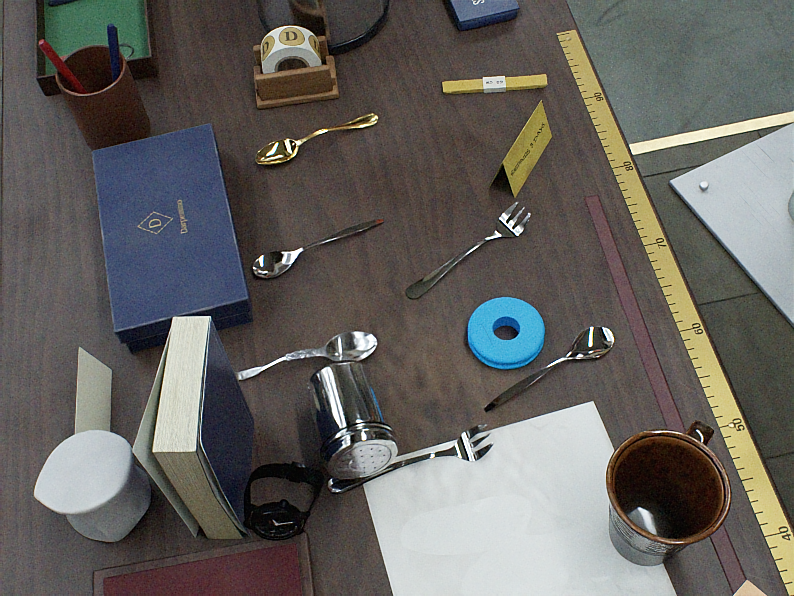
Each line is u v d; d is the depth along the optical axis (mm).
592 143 1069
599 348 936
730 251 2069
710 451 772
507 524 854
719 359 925
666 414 898
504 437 897
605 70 2374
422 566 840
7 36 1217
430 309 973
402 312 973
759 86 2316
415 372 938
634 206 1021
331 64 1128
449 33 1170
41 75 1154
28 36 1215
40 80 1137
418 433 905
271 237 1031
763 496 852
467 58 1147
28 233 1055
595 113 1090
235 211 1052
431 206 1039
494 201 1037
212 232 983
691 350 930
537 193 1039
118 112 1054
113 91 1032
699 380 914
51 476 825
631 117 2293
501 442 895
